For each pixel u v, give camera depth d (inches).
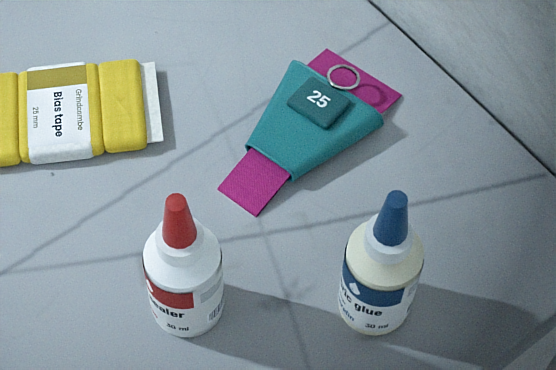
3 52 23.04
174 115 21.66
